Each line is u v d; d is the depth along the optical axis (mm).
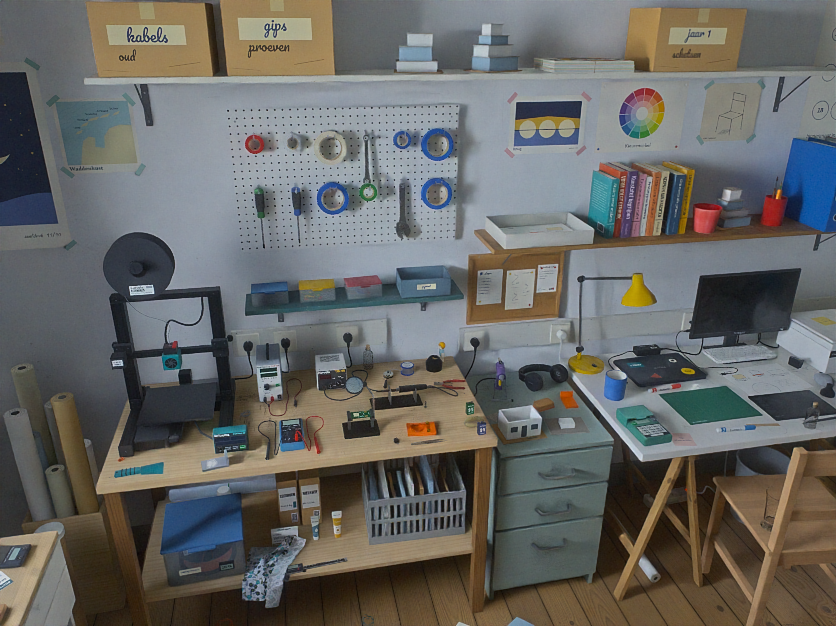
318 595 2668
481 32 2355
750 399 2619
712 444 2347
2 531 2725
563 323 2871
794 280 2873
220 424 2249
